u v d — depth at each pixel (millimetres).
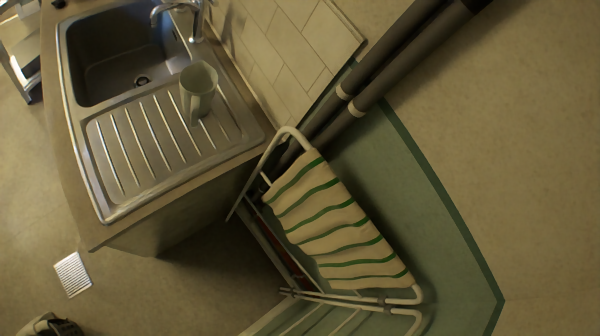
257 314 1303
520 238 377
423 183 489
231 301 1265
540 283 370
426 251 562
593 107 221
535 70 264
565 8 196
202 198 776
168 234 896
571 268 313
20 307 586
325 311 990
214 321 1176
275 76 649
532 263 373
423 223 534
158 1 710
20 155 830
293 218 724
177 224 855
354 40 438
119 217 463
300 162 528
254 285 1362
